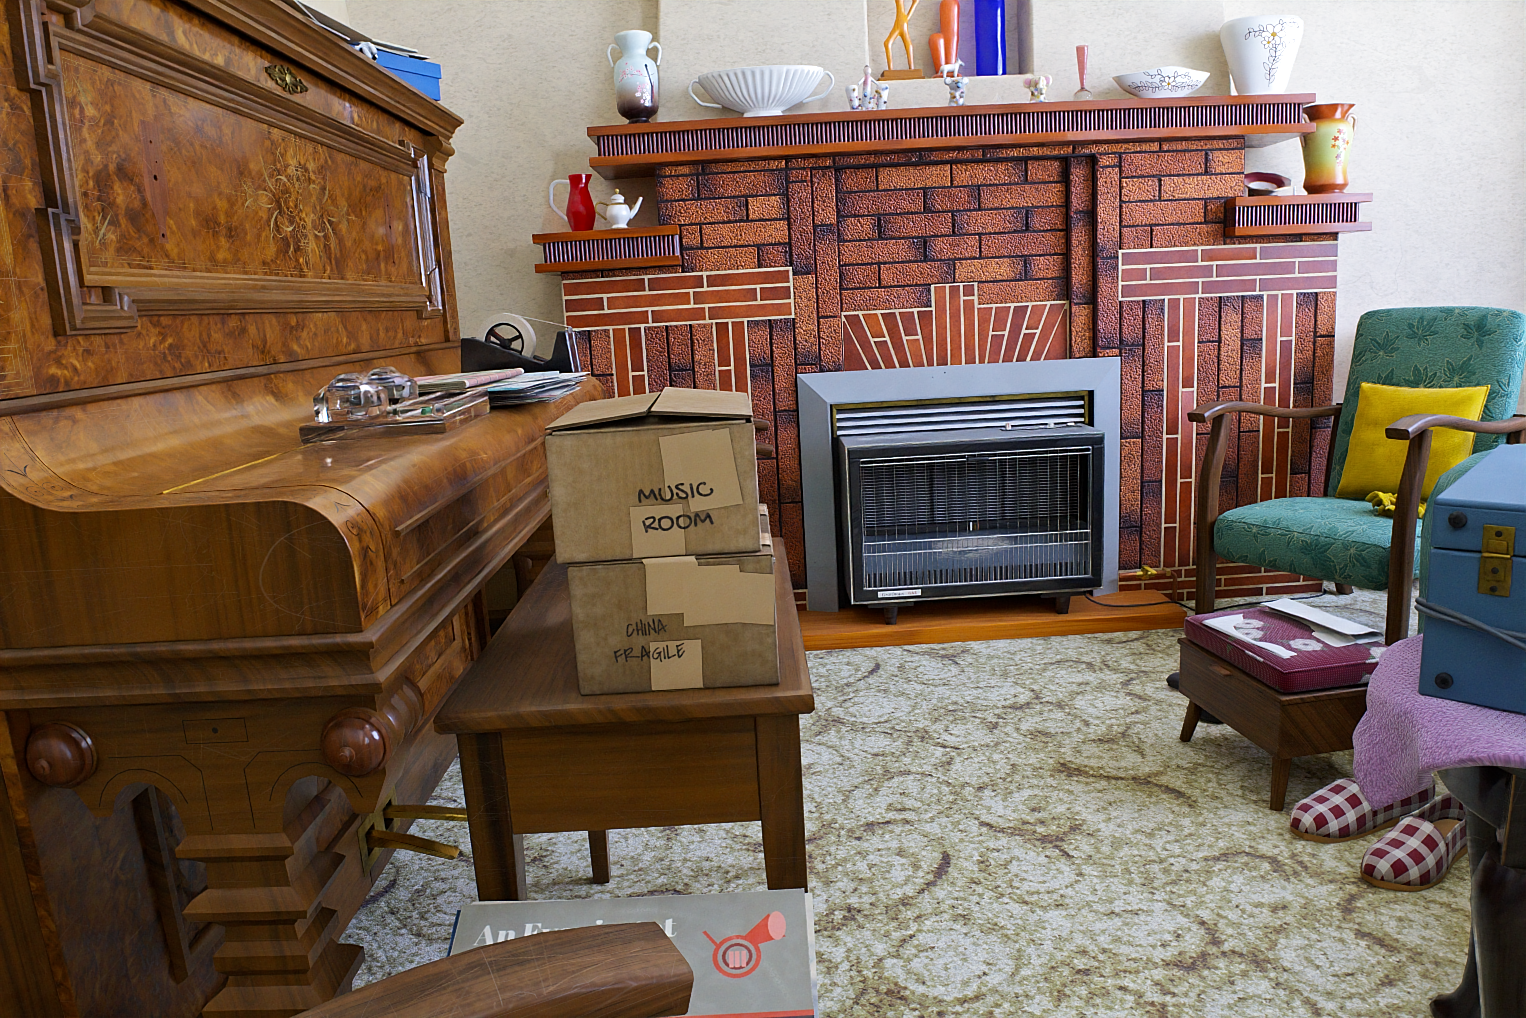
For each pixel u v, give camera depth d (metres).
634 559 0.944
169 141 1.099
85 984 0.878
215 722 0.838
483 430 1.281
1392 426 2.060
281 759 0.844
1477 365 2.420
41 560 0.786
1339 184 2.690
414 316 1.918
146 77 1.050
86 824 0.921
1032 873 1.599
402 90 1.772
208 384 1.150
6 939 0.849
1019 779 1.916
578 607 0.945
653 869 1.680
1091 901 1.513
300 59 1.399
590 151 2.882
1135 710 2.193
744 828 1.798
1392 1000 1.244
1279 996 1.272
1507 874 0.857
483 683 1.011
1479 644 0.899
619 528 0.936
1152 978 1.329
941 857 1.664
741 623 0.951
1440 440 2.385
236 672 0.802
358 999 0.452
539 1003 0.451
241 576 0.790
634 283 2.731
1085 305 2.773
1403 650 1.059
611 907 0.917
